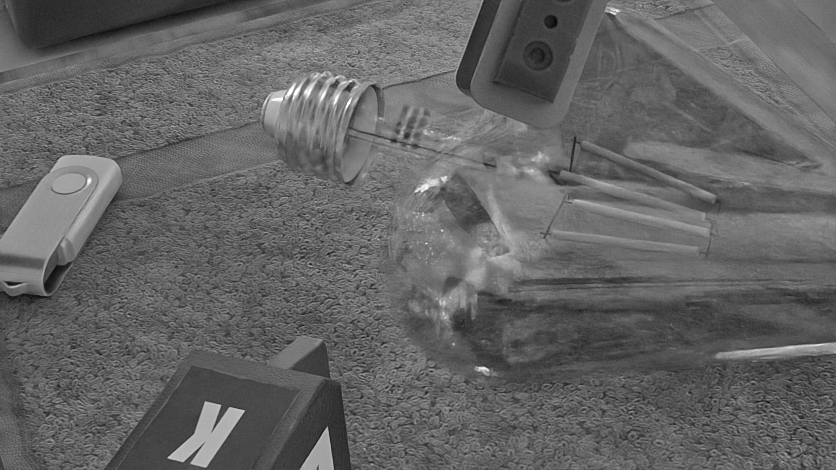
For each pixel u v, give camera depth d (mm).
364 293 490
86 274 505
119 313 491
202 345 478
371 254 503
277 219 518
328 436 383
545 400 453
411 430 448
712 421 443
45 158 550
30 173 545
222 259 506
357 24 597
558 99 438
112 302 495
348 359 470
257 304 490
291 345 403
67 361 477
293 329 481
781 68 568
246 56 587
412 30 592
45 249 496
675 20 586
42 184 519
